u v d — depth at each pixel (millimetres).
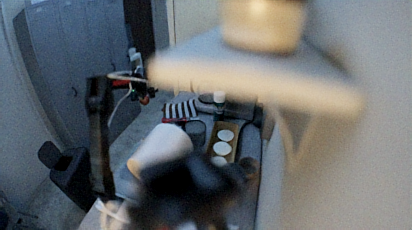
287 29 153
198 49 179
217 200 163
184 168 213
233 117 1013
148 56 3262
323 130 200
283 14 142
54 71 1053
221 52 170
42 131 1329
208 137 872
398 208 53
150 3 2822
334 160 155
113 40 1690
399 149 66
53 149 971
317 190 177
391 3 65
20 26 700
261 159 778
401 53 66
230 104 960
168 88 3258
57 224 1031
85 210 1097
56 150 997
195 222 153
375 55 98
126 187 612
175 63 143
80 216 1174
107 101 452
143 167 177
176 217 133
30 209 1035
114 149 1937
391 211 58
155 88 3263
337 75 139
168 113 1033
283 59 162
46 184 1351
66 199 1278
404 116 65
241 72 131
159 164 187
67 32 1075
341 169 137
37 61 864
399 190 57
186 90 1331
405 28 57
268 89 133
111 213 485
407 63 61
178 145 608
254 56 163
